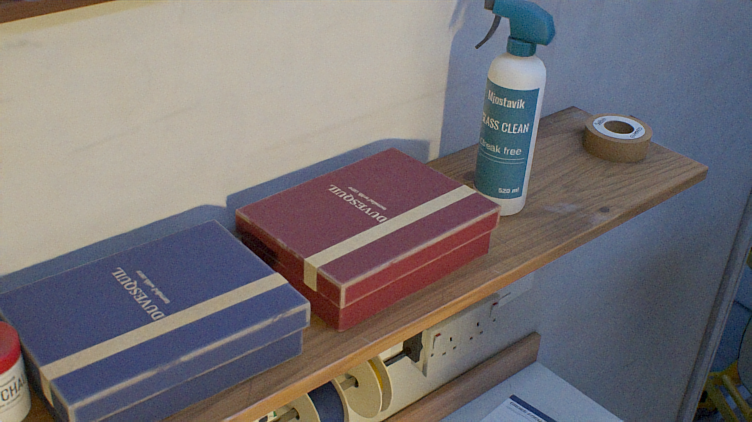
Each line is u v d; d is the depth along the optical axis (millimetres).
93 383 721
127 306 804
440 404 1456
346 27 985
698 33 1509
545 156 1210
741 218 2015
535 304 1555
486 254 1010
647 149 1216
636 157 1207
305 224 929
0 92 761
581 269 1612
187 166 927
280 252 907
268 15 909
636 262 1752
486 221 971
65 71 791
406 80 1087
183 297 819
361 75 1033
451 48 1115
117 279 836
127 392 730
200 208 963
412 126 1132
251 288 834
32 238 844
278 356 835
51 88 790
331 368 847
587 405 1529
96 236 891
